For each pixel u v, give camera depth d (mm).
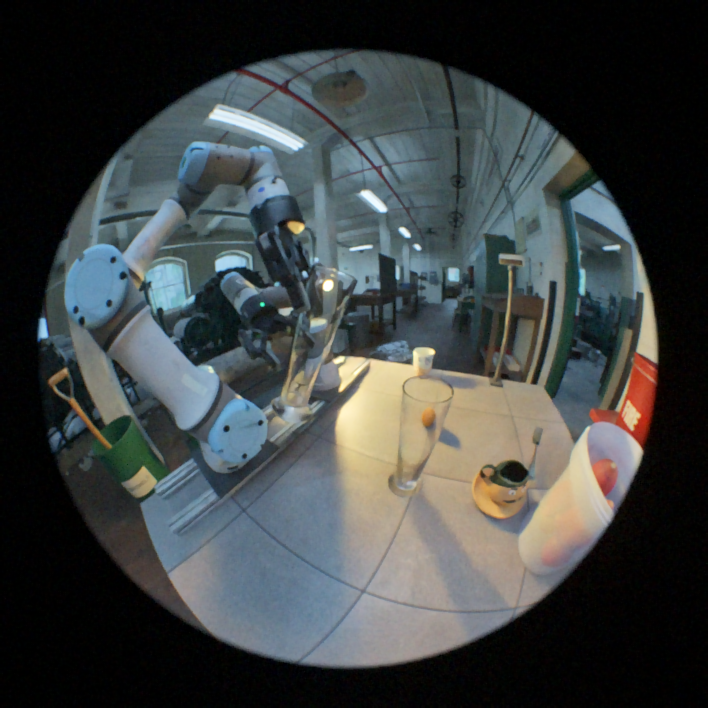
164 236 143
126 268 67
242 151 112
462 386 593
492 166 1142
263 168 152
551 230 614
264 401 1838
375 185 3670
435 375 689
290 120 1081
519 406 428
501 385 541
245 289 349
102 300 51
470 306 3436
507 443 322
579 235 1594
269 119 941
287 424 492
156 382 121
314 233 8222
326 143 1595
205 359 3319
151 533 103
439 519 214
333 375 594
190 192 124
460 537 169
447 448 363
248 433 210
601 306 1969
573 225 418
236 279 361
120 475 313
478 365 2228
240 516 227
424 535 193
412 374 715
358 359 896
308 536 210
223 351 3729
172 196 118
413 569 140
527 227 984
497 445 328
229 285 354
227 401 197
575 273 593
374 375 734
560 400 1155
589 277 2352
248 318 323
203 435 168
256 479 316
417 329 4168
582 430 681
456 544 160
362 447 405
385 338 3630
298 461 371
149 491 451
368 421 489
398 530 212
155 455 639
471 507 215
